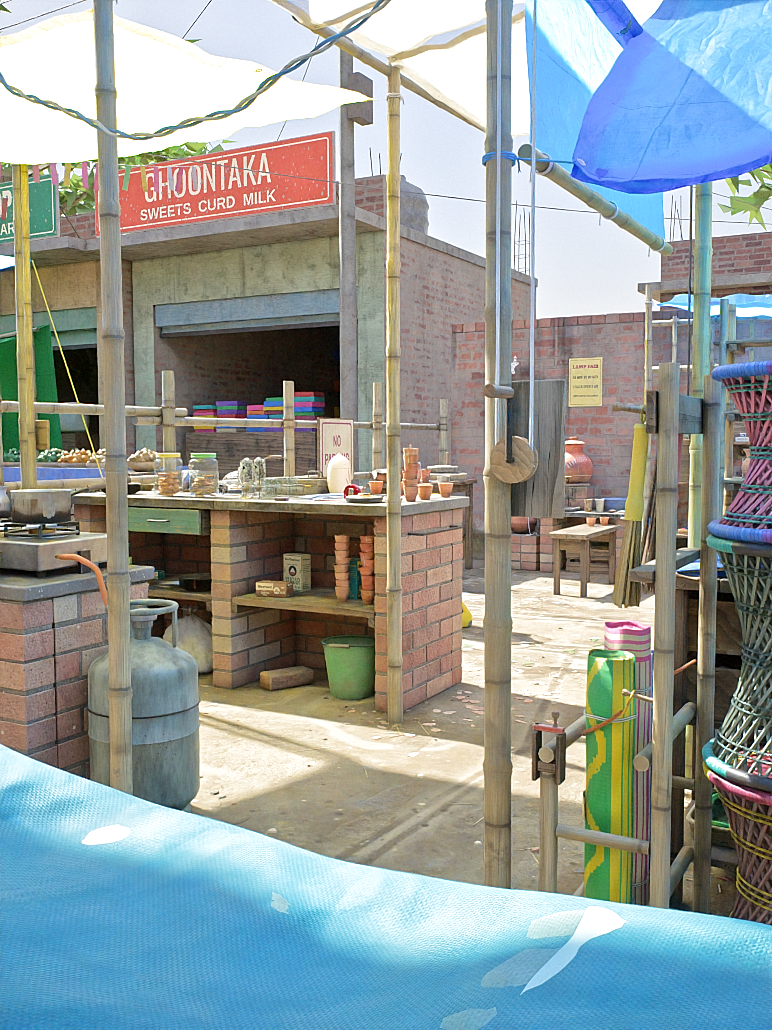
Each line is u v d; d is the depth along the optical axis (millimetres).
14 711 2762
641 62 2361
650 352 7635
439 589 4351
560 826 1998
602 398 8608
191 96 3220
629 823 2002
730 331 3243
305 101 3633
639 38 2503
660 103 2137
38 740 2783
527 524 8587
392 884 760
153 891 717
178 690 2781
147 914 684
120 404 2535
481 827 2866
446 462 8551
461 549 4529
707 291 3111
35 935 613
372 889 756
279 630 4769
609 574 7670
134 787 2744
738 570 1893
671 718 1875
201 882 729
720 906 2380
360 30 3370
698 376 3133
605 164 1974
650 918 629
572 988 542
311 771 3360
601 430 8632
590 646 5373
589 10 2305
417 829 2856
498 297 1948
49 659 2808
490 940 650
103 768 2765
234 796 3126
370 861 2640
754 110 1953
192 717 2839
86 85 3031
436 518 4292
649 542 2106
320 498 4274
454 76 3863
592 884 2021
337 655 4260
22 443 4869
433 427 9197
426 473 7818
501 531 2013
